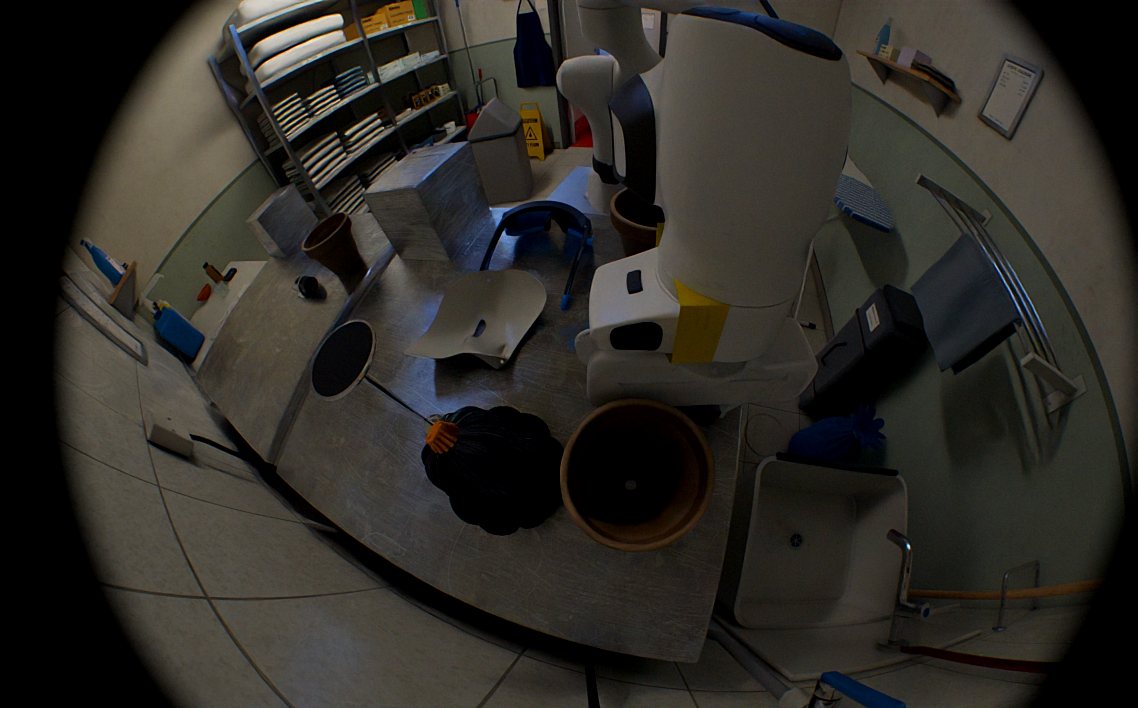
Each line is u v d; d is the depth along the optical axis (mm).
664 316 164
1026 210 277
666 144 112
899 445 860
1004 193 347
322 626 140
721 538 268
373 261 493
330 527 368
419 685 137
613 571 259
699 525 276
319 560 246
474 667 197
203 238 749
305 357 391
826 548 674
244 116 675
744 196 100
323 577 216
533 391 352
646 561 262
